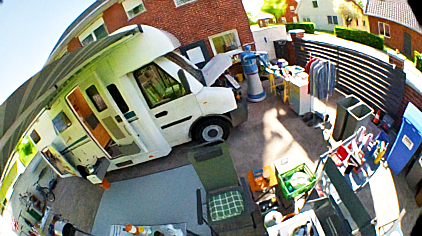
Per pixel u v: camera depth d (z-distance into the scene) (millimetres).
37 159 3602
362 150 840
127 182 3033
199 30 4694
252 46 5151
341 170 916
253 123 3302
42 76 378
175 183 2632
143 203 2408
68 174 3225
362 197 975
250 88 3862
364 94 1957
